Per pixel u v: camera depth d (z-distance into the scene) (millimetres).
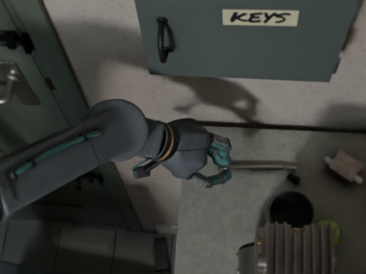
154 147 761
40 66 948
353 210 981
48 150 616
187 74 778
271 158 1034
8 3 788
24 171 597
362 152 1028
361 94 945
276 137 1052
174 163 806
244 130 1062
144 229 1928
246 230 978
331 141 1041
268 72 755
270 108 1021
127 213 1704
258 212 991
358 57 842
